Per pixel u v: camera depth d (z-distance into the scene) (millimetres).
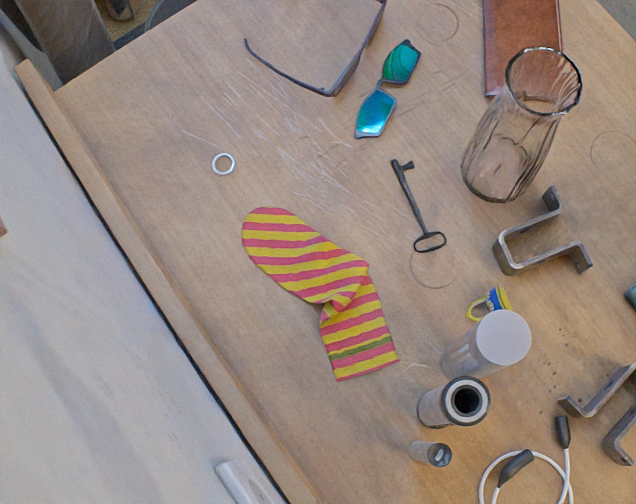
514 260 736
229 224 755
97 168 710
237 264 744
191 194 765
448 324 721
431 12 814
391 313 726
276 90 794
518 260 736
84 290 407
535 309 722
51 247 393
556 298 724
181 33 817
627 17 1818
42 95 714
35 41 1019
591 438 687
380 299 730
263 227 750
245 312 731
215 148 778
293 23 816
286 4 823
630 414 679
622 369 686
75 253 453
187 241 752
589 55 795
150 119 790
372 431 696
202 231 754
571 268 732
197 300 735
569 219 745
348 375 709
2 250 293
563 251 709
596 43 799
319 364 715
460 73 793
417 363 712
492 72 779
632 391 697
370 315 723
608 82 786
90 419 263
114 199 682
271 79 797
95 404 282
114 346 388
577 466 680
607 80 786
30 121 643
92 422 262
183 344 689
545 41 786
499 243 707
